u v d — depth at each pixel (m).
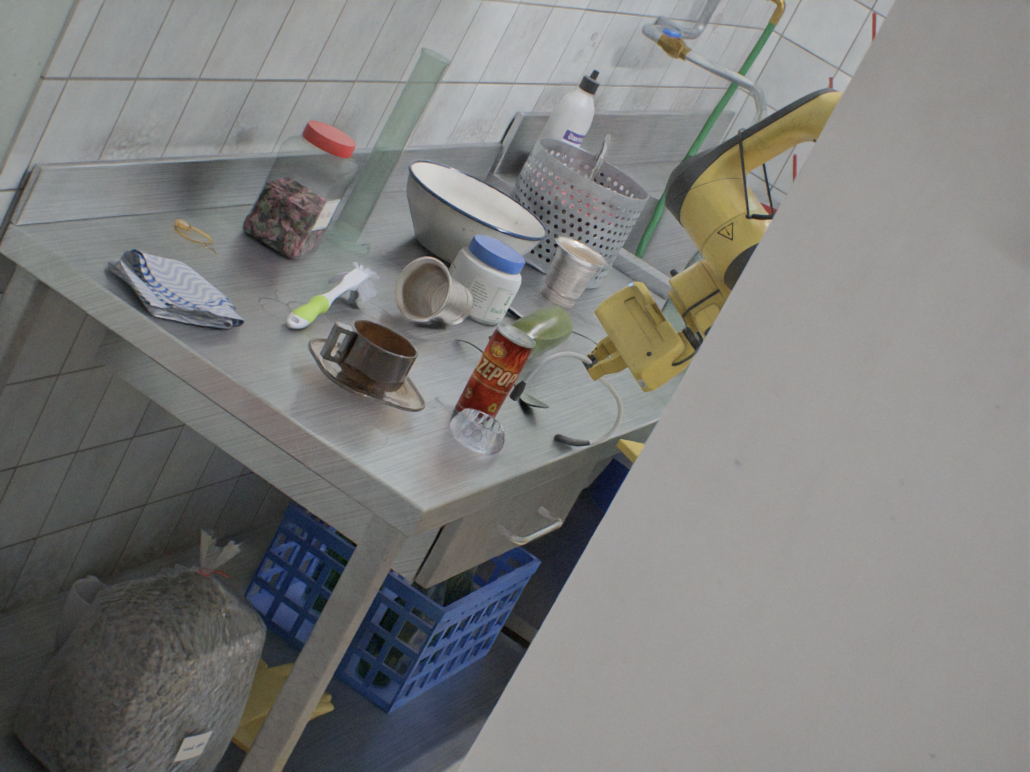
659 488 1.077
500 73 3.796
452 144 3.766
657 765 1.093
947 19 1.000
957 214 1.008
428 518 2.547
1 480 3.069
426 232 3.407
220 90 2.980
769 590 1.062
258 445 2.806
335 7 3.130
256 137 3.151
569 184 3.590
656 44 4.405
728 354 1.056
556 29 3.901
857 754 1.054
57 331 2.969
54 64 2.591
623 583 1.089
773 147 2.794
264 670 3.441
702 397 1.064
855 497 1.041
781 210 1.039
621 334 2.894
